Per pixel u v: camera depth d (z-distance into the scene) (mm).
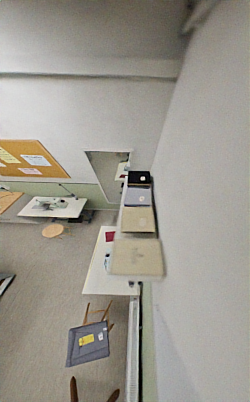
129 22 397
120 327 1326
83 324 1120
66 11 381
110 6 371
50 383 1068
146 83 545
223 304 187
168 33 415
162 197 623
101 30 413
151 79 532
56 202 1549
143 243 530
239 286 163
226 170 202
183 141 399
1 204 1601
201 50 322
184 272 321
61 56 457
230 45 215
